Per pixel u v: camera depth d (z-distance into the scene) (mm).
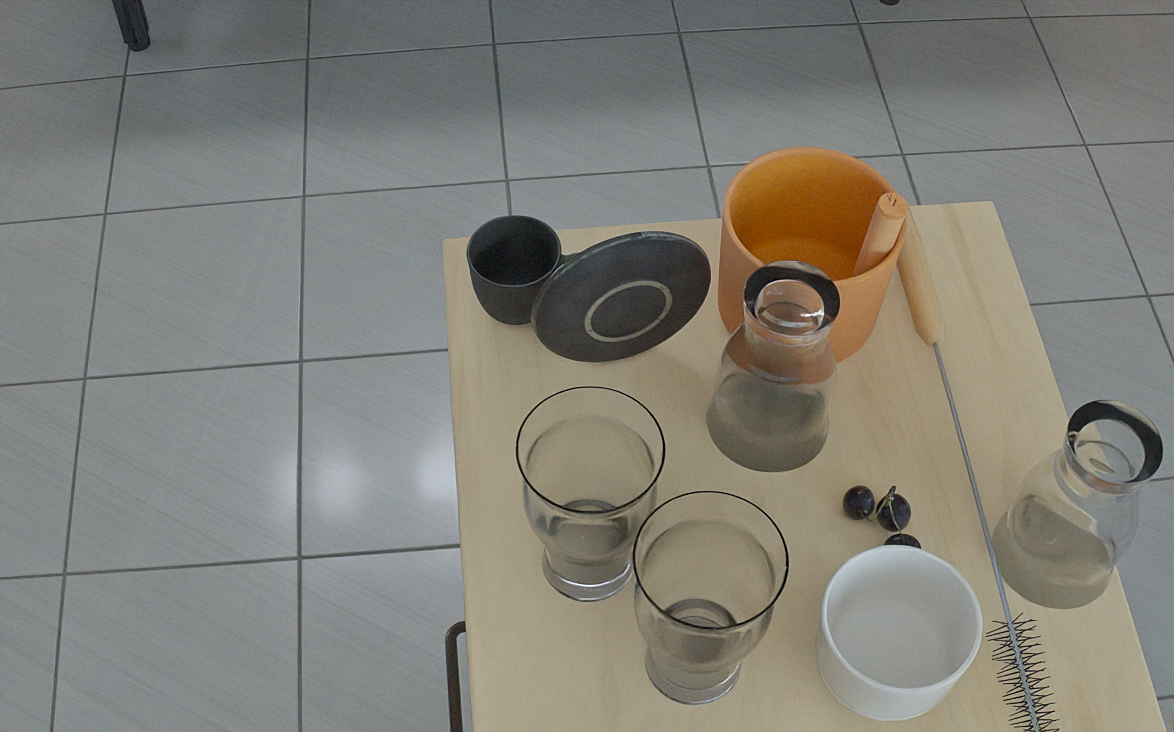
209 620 1937
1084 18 2649
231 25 2632
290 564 1988
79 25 2642
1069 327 2222
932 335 1054
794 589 968
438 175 2407
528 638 948
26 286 2275
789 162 1063
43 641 1915
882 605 939
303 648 1914
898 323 1097
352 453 2093
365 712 1862
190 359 2190
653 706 920
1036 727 891
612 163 2421
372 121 2481
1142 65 2576
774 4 2658
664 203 2370
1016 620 952
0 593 1956
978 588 967
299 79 2544
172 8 2664
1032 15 2651
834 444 1034
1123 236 2334
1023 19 2643
